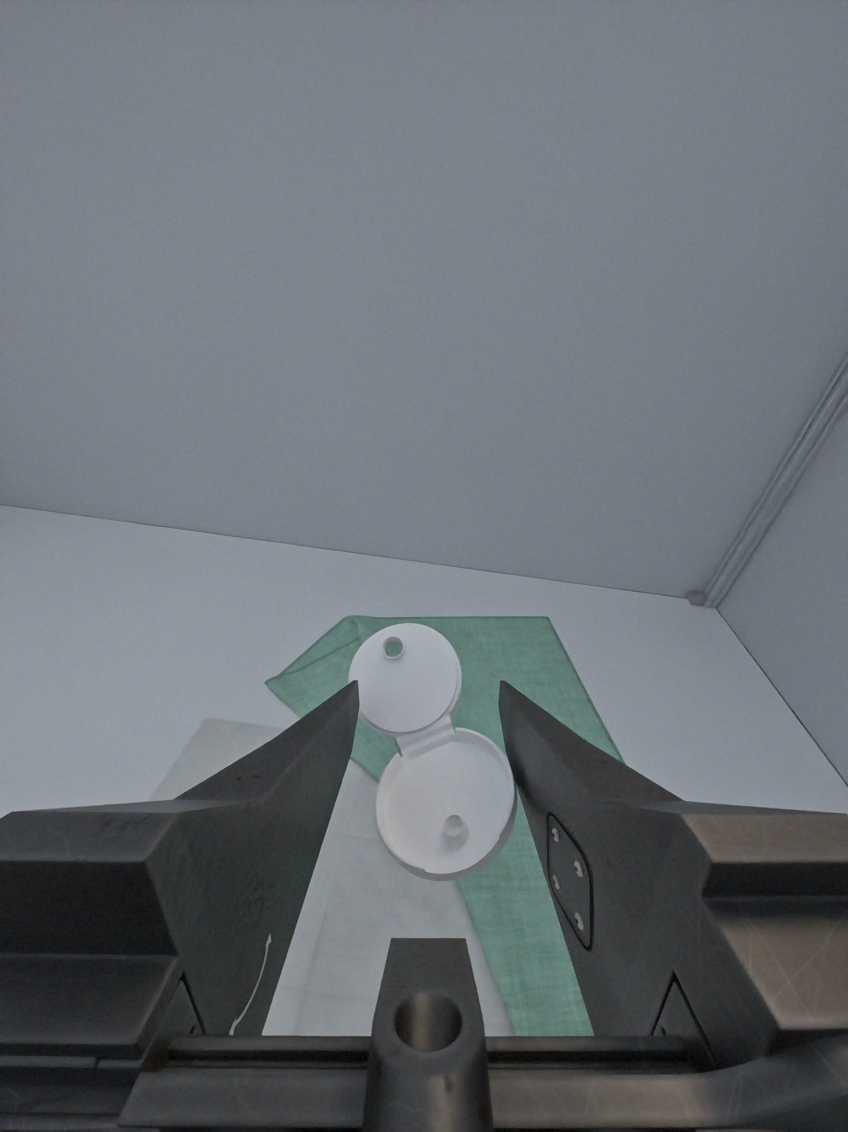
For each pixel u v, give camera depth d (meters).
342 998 0.223
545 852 0.087
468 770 0.111
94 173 0.420
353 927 0.250
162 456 0.615
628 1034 0.058
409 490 0.573
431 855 0.094
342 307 0.452
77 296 0.497
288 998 0.222
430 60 0.333
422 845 0.097
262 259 0.439
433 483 0.560
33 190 0.439
